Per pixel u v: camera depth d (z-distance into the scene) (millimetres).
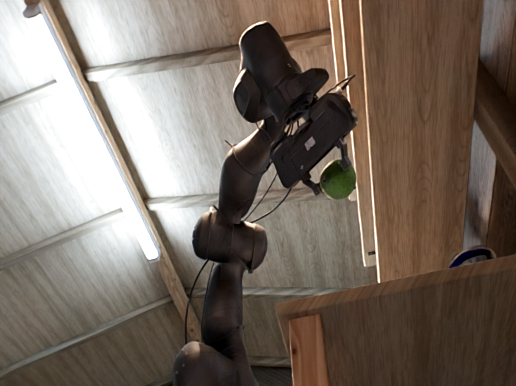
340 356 647
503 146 724
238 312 1143
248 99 933
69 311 2670
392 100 806
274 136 1112
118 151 2127
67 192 2261
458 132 852
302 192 2114
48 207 2276
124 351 2977
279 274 2564
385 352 646
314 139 870
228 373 1014
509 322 616
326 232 2287
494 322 614
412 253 1037
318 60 1732
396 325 610
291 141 900
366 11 713
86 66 1954
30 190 2203
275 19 1668
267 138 1124
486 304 591
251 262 1207
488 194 939
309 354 554
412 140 857
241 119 1964
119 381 3121
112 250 2522
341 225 2237
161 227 2508
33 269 2447
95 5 1774
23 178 2161
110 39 1852
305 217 2251
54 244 2346
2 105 1917
